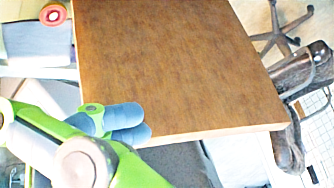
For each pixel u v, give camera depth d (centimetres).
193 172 226.5
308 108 274.9
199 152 239.3
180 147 234.3
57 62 53.7
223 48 35.9
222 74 34.0
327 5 183.1
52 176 7.6
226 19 38.7
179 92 30.9
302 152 198.7
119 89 28.6
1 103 8.2
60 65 54.9
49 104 96.3
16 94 98.1
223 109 32.0
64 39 48.8
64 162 7.4
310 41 224.4
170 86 30.8
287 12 183.6
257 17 182.7
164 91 30.3
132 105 14.8
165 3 35.9
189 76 32.2
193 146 237.3
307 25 202.4
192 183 223.8
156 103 29.4
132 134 16.2
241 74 35.1
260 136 327.4
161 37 33.2
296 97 202.8
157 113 29.0
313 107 270.3
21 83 95.0
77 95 108.1
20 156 8.4
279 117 34.6
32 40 45.7
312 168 261.7
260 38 192.1
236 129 32.2
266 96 35.2
